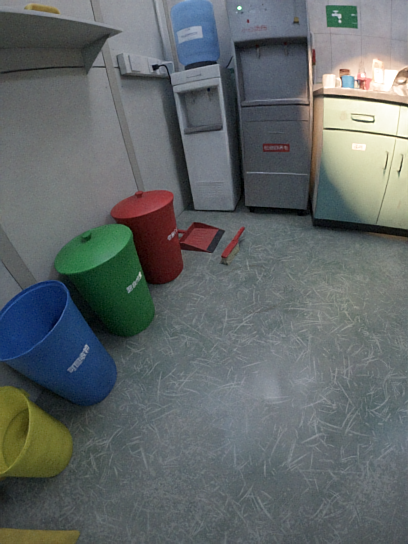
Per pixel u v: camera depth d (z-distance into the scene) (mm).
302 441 476
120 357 785
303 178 1217
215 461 478
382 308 746
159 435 552
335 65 949
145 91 1037
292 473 415
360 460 388
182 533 331
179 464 481
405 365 547
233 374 680
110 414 612
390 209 969
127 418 600
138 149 1094
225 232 1363
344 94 718
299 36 716
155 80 1093
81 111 709
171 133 1377
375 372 567
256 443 499
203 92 1171
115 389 683
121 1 656
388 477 325
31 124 539
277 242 1205
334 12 720
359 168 919
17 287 599
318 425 499
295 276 980
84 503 387
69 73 599
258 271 1046
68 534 290
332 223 1225
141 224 849
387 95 632
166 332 853
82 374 546
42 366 440
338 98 754
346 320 748
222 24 995
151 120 1147
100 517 359
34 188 612
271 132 1100
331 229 1231
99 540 308
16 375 585
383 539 215
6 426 465
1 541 174
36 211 636
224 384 657
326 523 292
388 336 648
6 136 474
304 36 707
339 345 678
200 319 880
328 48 893
